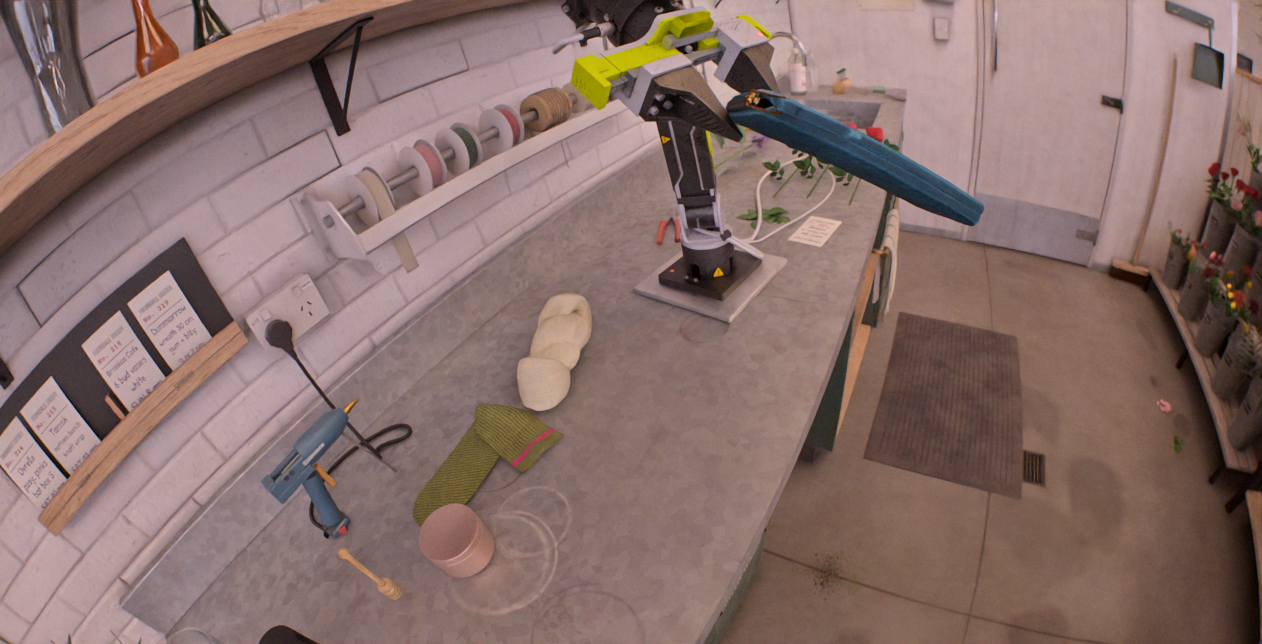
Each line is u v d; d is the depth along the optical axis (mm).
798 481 1426
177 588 428
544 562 470
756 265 813
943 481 1254
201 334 463
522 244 932
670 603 406
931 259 2210
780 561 1224
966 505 1160
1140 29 908
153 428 425
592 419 631
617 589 429
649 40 284
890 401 1565
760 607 1127
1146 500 844
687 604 401
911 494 1261
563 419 643
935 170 2162
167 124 348
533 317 873
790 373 616
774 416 564
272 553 525
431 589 460
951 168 2094
